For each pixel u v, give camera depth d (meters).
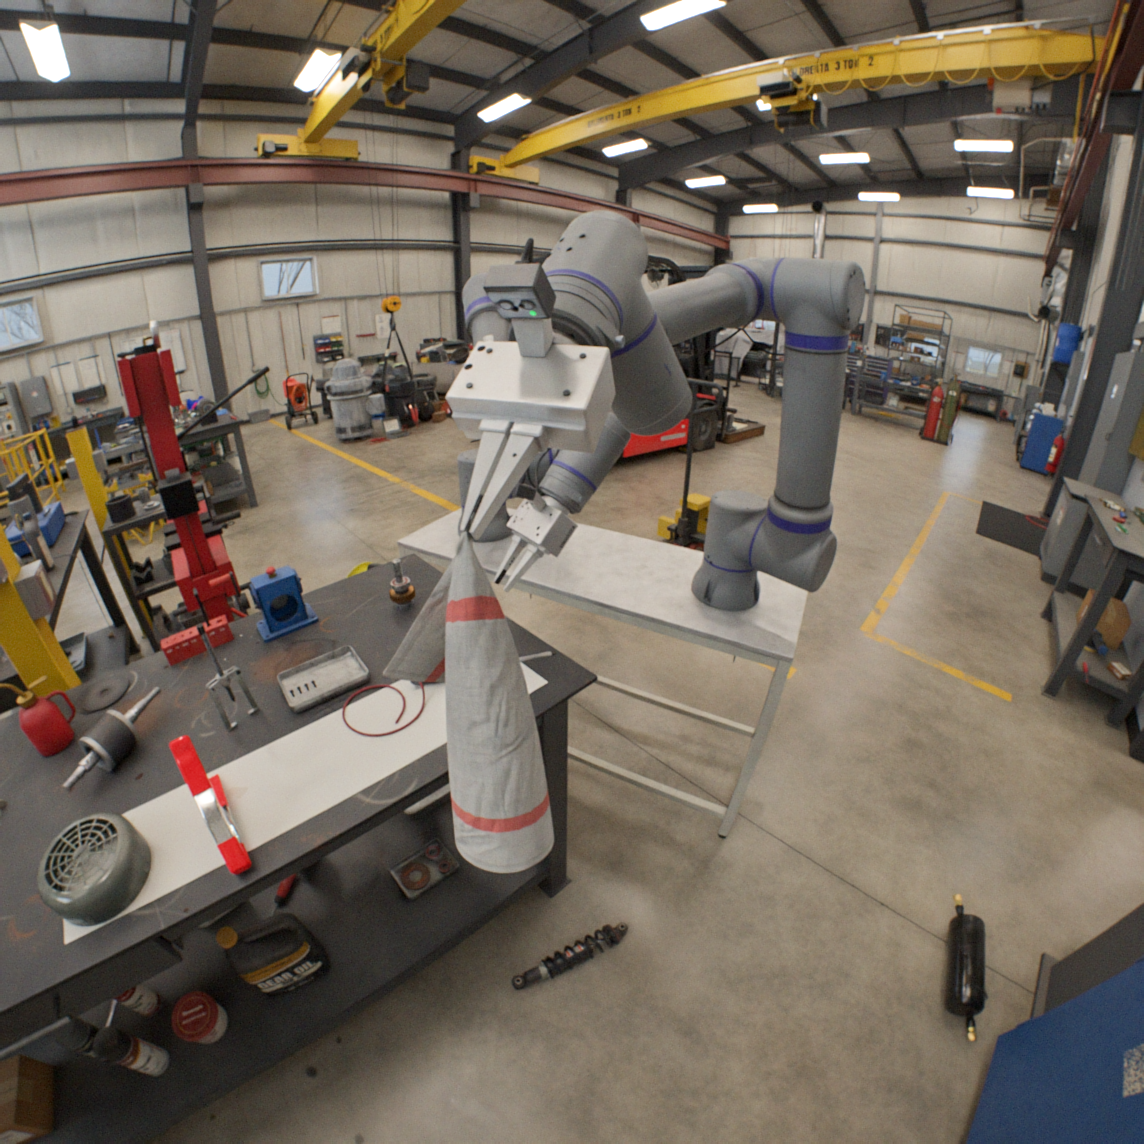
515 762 0.414
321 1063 0.859
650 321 0.474
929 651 2.336
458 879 1.204
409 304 10.348
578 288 0.389
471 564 0.356
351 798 0.688
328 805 0.671
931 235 11.655
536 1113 0.805
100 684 0.855
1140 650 1.782
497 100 7.795
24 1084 0.484
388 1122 0.759
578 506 0.913
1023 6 3.589
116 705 0.811
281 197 7.511
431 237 10.088
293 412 7.656
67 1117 0.504
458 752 0.418
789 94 4.965
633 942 1.207
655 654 2.410
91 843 0.486
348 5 4.597
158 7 3.491
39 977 0.353
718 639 1.188
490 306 1.119
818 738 1.871
